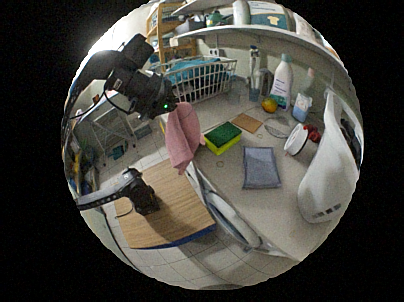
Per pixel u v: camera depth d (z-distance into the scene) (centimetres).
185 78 47.5
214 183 31.0
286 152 36.5
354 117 15.2
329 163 11.7
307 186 19.7
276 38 41.9
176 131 27.5
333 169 10.4
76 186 45.1
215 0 33.0
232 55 76.0
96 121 122.3
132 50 13.7
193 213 39.7
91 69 8.1
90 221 31.3
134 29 78.6
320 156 15.9
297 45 34.5
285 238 17.4
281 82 46.1
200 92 56.0
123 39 79.6
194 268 56.0
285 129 44.5
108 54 9.7
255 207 25.4
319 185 14.3
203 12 61.3
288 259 44.5
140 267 35.8
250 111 53.3
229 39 67.9
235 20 36.0
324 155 14.0
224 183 30.8
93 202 16.6
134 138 175.2
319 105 43.2
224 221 70.0
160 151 155.6
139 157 148.4
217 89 61.7
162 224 35.5
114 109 139.0
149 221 35.6
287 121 47.7
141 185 30.6
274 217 22.7
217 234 85.5
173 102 25.7
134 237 28.2
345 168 6.3
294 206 23.5
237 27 34.5
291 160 34.1
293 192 26.5
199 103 59.2
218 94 64.6
